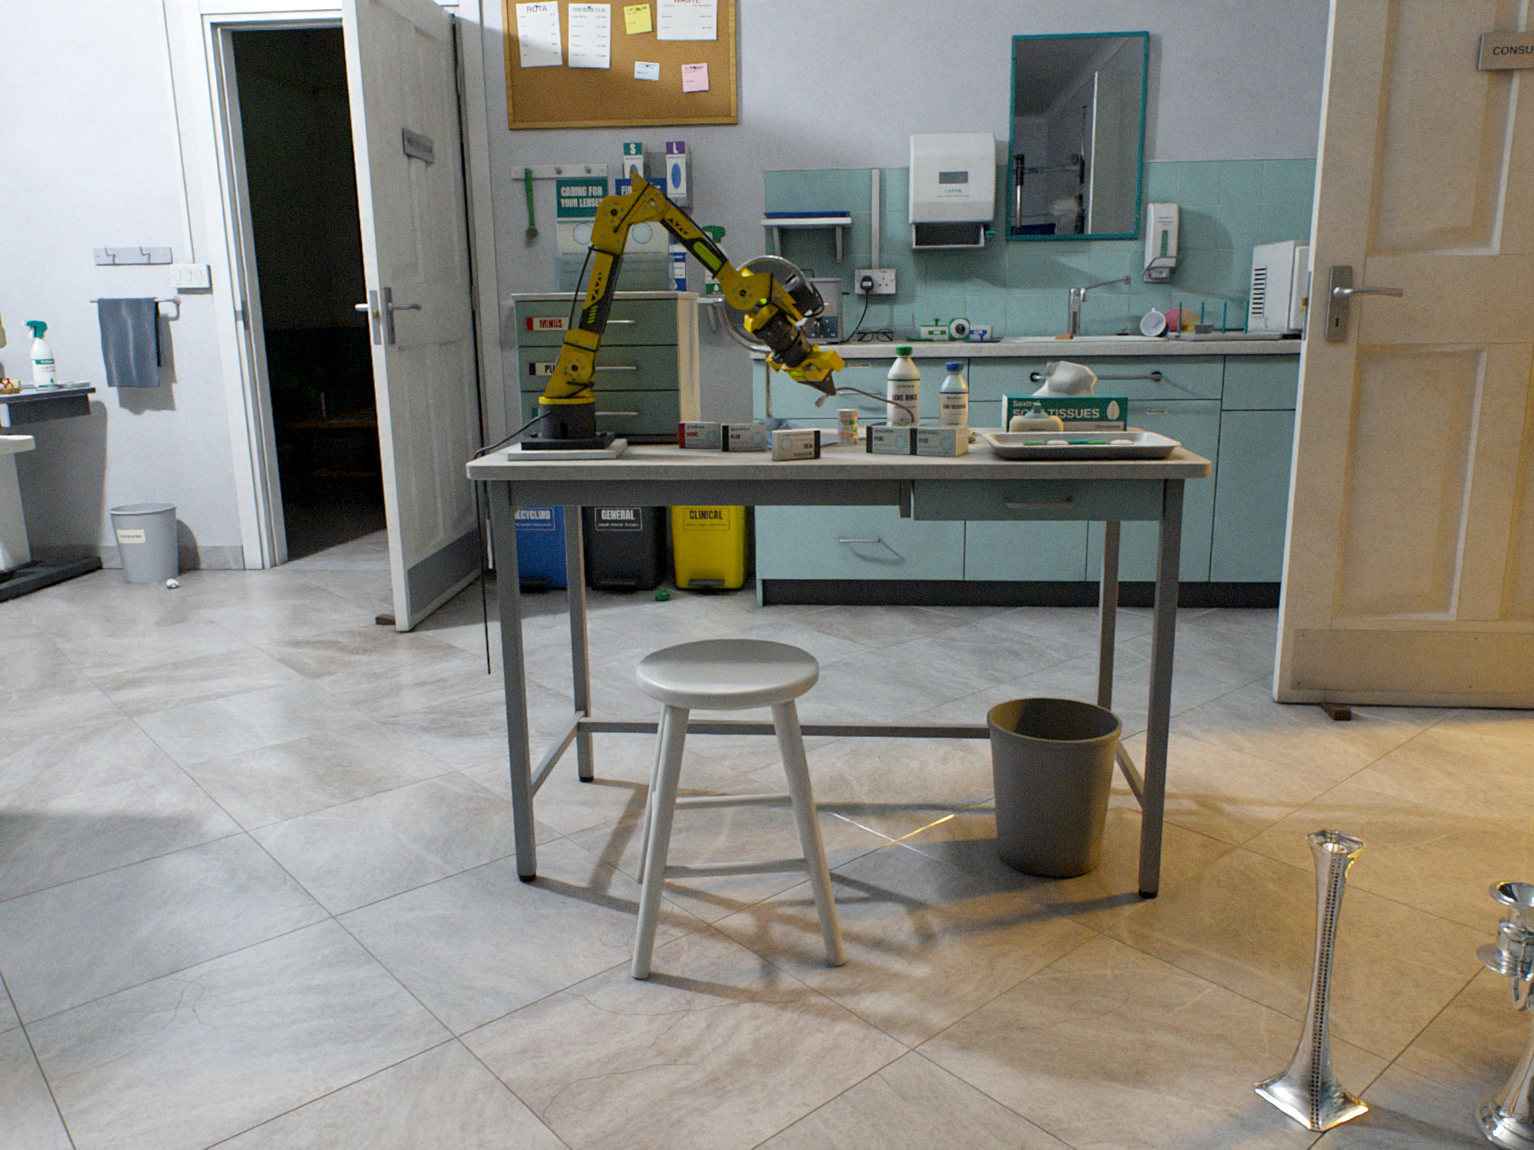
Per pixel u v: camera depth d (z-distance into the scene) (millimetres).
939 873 2112
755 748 2722
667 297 2089
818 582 4005
